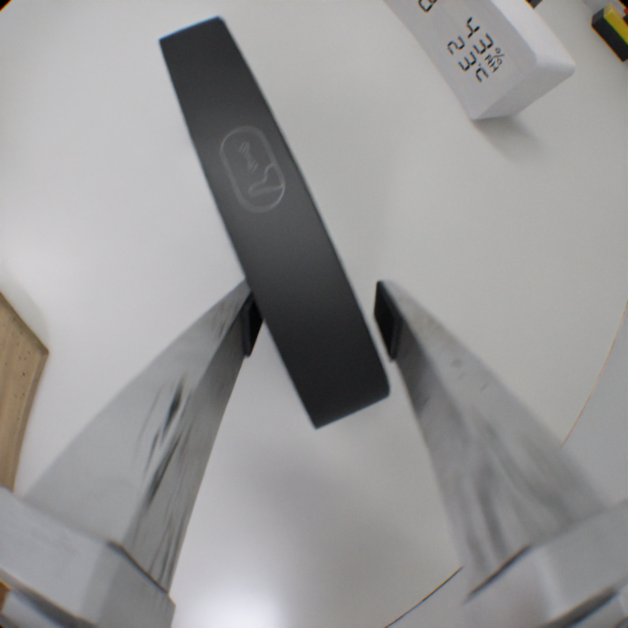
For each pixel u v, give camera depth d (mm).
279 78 139
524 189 156
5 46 104
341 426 154
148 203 138
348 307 88
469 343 158
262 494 153
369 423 155
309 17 137
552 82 99
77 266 137
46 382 138
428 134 148
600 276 166
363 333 89
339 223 148
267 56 137
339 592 163
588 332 167
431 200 151
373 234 149
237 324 82
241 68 80
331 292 87
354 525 159
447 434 50
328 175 146
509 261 157
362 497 158
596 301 167
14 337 125
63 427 140
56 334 137
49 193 131
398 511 161
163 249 141
